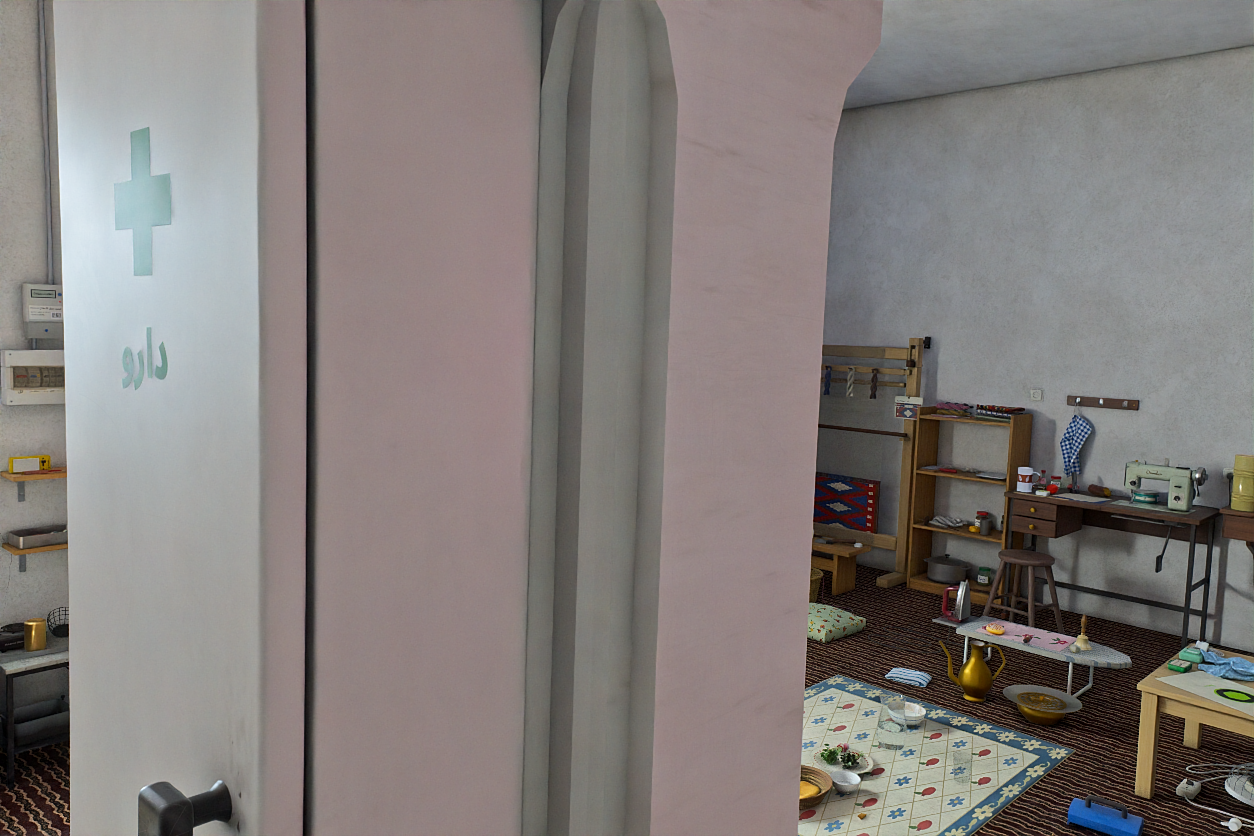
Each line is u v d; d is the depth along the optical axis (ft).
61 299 12.031
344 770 1.227
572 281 1.403
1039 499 18.376
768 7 1.501
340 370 1.171
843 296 22.915
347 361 1.177
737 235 1.497
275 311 1.111
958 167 20.862
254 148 1.092
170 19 1.227
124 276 1.377
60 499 12.398
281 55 1.091
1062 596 19.770
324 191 1.136
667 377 1.408
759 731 1.665
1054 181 19.519
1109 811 11.027
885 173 22.038
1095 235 19.035
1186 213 17.959
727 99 1.450
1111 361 18.932
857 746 12.901
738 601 1.587
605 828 1.472
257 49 1.077
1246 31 16.425
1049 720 13.775
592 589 1.436
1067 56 18.016
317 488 1.166
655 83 1.378
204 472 1.224
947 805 11.402
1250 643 17.587
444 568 1.311
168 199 1.257
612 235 1.386
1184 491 17.238
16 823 10.427
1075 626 18.687
